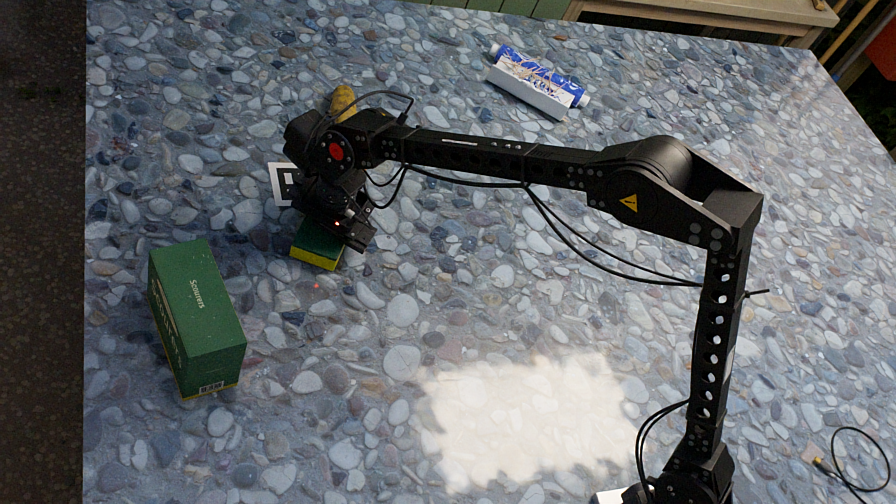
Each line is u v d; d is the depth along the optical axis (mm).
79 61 2389
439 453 1022
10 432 1679
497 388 1113
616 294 1303
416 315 1146
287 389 1009
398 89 1447
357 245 1130
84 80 2349
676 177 732
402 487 978
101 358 956
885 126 3348
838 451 1247
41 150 2147
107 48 1276
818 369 1347
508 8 1894
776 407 1262
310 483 944
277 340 1048
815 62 2056
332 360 1056
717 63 1887
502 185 849
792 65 2004
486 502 1001
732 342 802
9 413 1702
